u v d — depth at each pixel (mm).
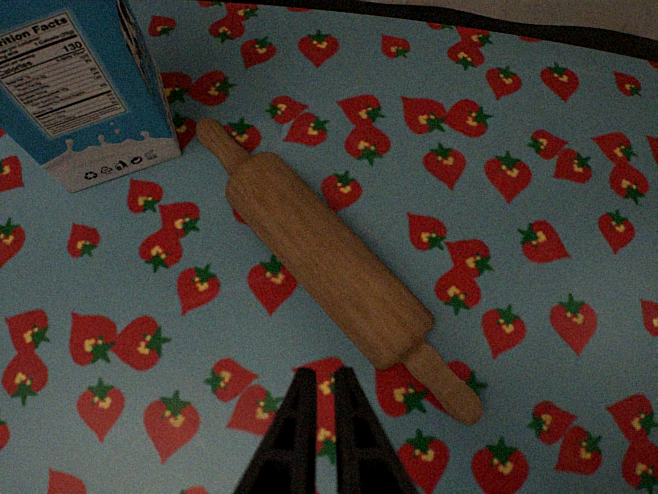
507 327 274
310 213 254
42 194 305
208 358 268
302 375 121
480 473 246
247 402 260
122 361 268
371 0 360
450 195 303
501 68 339
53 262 288
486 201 302
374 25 353
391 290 241
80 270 286
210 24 354
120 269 287
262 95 330
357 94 330
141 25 356
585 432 253
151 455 250
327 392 262
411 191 304
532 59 343
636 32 352
